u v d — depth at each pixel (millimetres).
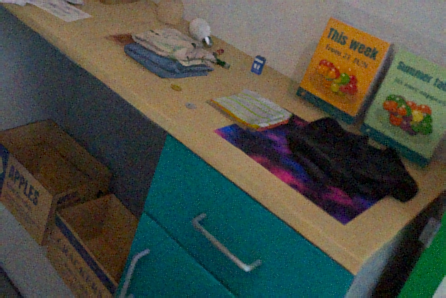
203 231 974
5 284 1684
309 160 1043
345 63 1251
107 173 1846
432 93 1125
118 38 1401
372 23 1286
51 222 1699
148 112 1111
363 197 977
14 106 1926
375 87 1291
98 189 1810
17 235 1737
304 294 883
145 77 1223
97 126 2017
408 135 1156
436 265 888
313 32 1395
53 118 2092
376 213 941
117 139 1942
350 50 1243
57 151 1963
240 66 1433
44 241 1717
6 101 1890
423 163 1136
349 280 827
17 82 1887
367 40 1217
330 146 1099
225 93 1250
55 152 1966
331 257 853
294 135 1093
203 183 1020
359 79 1229
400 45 1244
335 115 1266
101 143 2007
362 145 1154
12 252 1667
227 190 981
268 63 1496
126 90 1154
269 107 1184
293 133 1103
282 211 902
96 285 1491
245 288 967
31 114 2001
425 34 1205
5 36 1765
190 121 1084
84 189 1751
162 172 1095
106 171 1849
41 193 1687
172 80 1244
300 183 968
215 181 999
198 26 1511
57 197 1665
